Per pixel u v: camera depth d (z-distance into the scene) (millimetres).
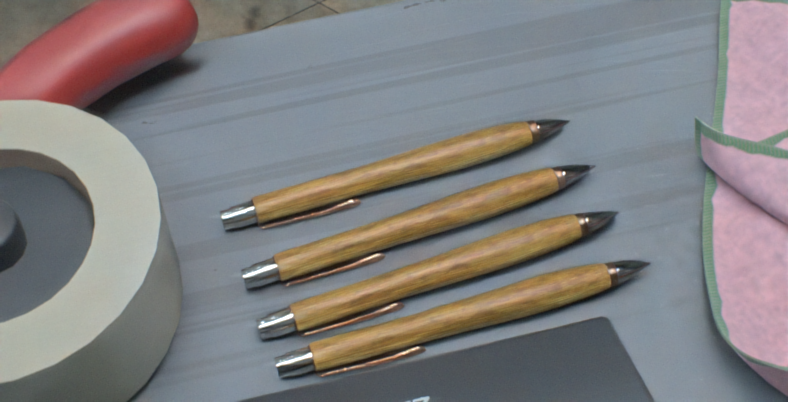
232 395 506
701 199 550
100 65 554
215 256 542
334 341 506
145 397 507
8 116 516
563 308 523
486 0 616
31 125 513
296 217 551
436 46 601
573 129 572
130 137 577
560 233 529
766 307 518
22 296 479
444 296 528
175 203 557
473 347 488
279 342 519
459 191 556
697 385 503
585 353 478
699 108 577
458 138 555
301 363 503
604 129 572
